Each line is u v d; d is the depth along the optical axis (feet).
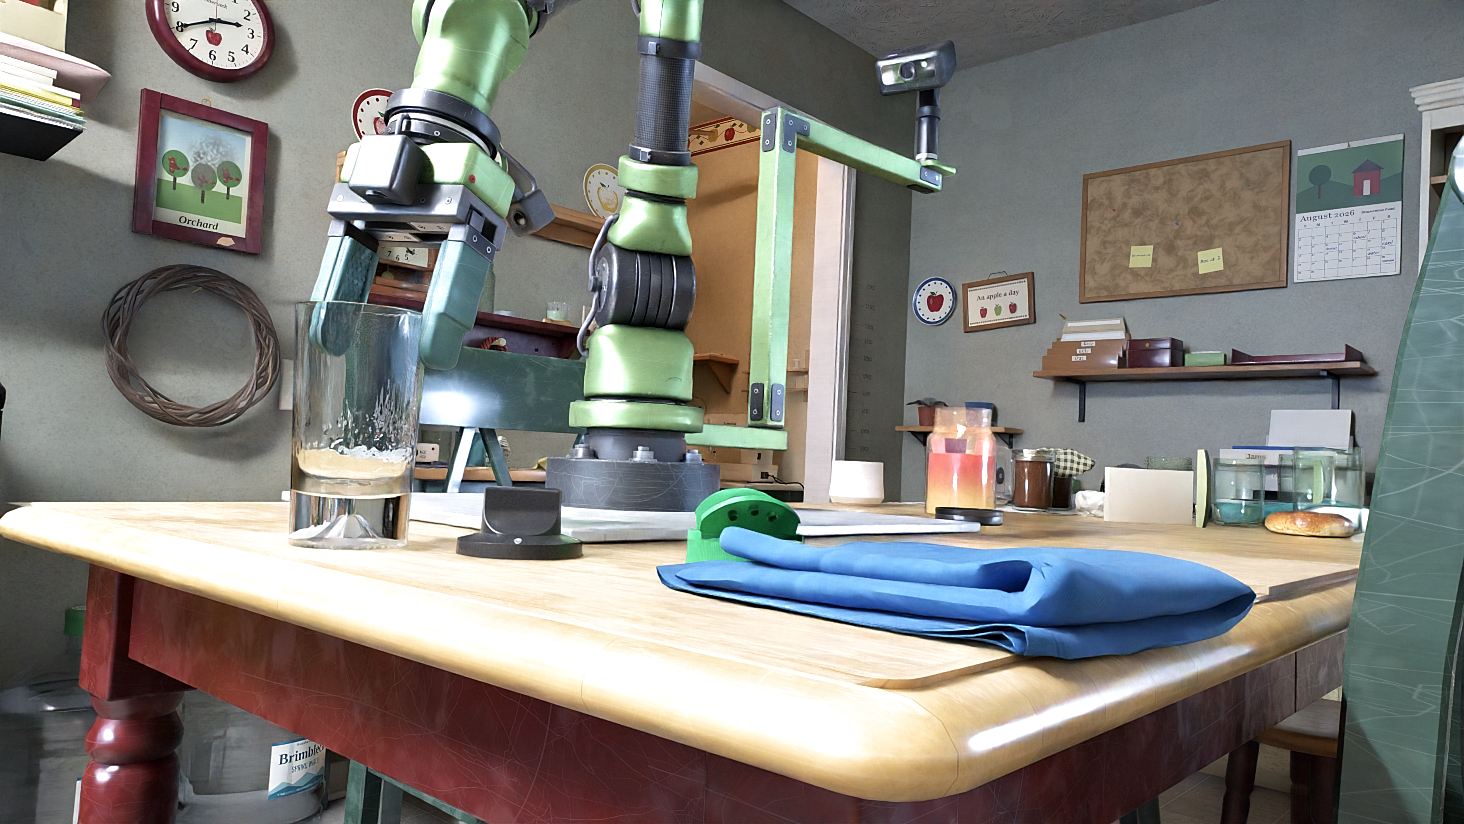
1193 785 8.964
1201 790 8.831
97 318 6.483
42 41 5.967
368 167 1.890
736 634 1.084
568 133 9.324
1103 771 1.617
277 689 2.004
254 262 7.204
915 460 13.511
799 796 1.081
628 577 1.560
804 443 14.177
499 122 8.754
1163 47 11.679
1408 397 1.610
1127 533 3.617
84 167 6.433
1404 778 1.622
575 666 1.075
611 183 9.673
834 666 0.934
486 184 1.959
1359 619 1.656
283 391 7.339
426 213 1.908
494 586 1.387
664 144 3.021
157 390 6.739
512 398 5.305
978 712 0.890
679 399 3.131
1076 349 11.669
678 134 3.029
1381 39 10.242
